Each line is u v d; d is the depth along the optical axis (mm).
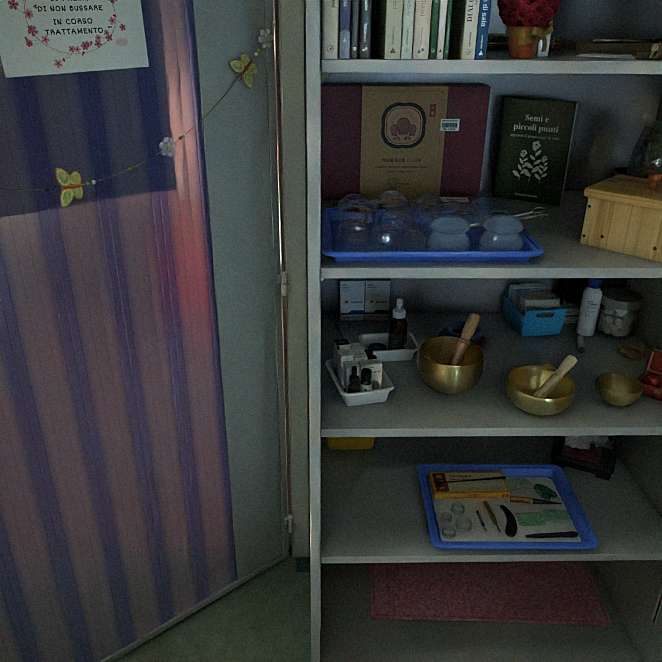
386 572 2042
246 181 1674
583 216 1548
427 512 1641
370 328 1825
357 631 1852
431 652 1793
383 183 1647
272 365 1954
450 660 1771
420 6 1046
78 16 1291
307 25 1019
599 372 1610
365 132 1592
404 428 1387
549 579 2021
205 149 1568
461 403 1477
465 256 1228
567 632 1854
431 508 1658
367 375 1441
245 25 1526
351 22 1054
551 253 1308
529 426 1397
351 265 1238
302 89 1635
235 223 1696
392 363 1644
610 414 1441
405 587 1989
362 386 1456
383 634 1844
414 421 1411
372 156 1617
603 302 1761
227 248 1706
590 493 1752
